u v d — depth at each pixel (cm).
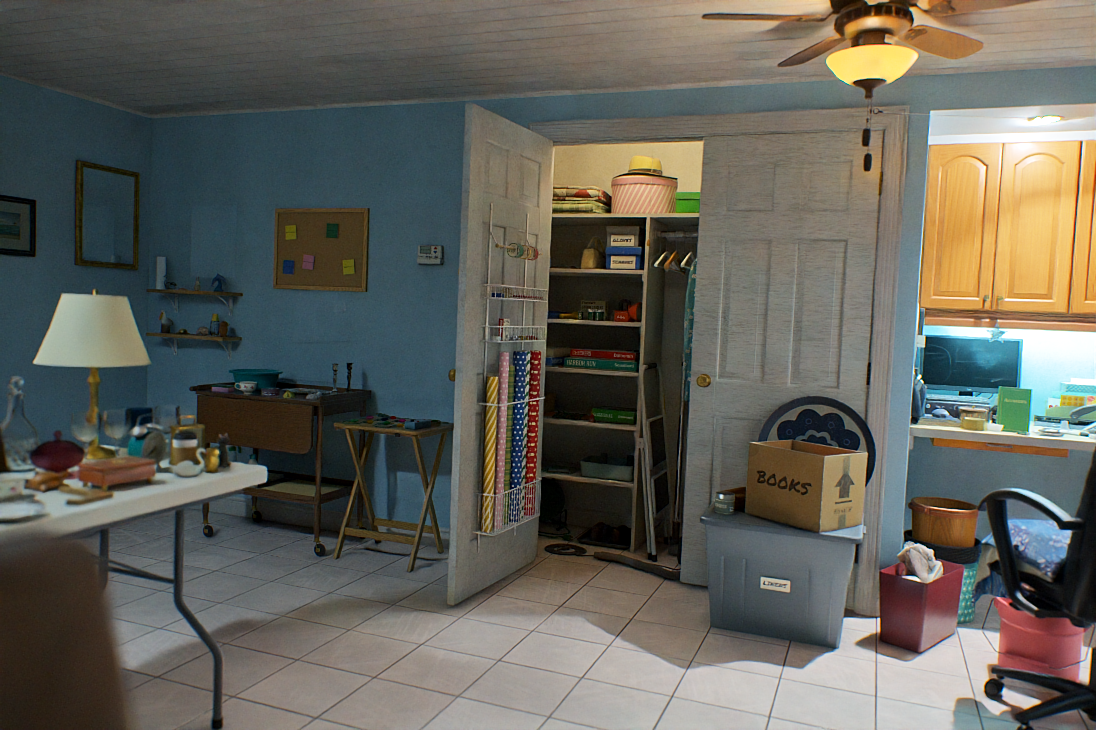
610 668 295.4
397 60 364.6
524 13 300.5
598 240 481.4
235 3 302.9
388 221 440.8
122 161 479.3
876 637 336.3
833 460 319.1
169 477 229.8
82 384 463.8
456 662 294.8
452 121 425.3
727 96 375.7
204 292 467.7
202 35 341.6
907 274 351.7
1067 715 274.2
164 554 403.9
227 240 479.2
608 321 441.8
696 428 386.1
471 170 338.7
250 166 471.6
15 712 58.4
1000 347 400.0
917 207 349.4
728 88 375.4
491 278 359.6
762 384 374.8
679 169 465.0
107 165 470.3
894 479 356.4
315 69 384.2
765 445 337.8
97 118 462.6
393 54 356.0
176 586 245.0
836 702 276.4
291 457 468.8
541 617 341.9
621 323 439.1
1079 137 369.7
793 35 311.3
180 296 493.3
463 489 348.9
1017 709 277.0
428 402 436.1
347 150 448.3
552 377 496.6
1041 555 256.6
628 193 438.1
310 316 460.7
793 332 370.2
